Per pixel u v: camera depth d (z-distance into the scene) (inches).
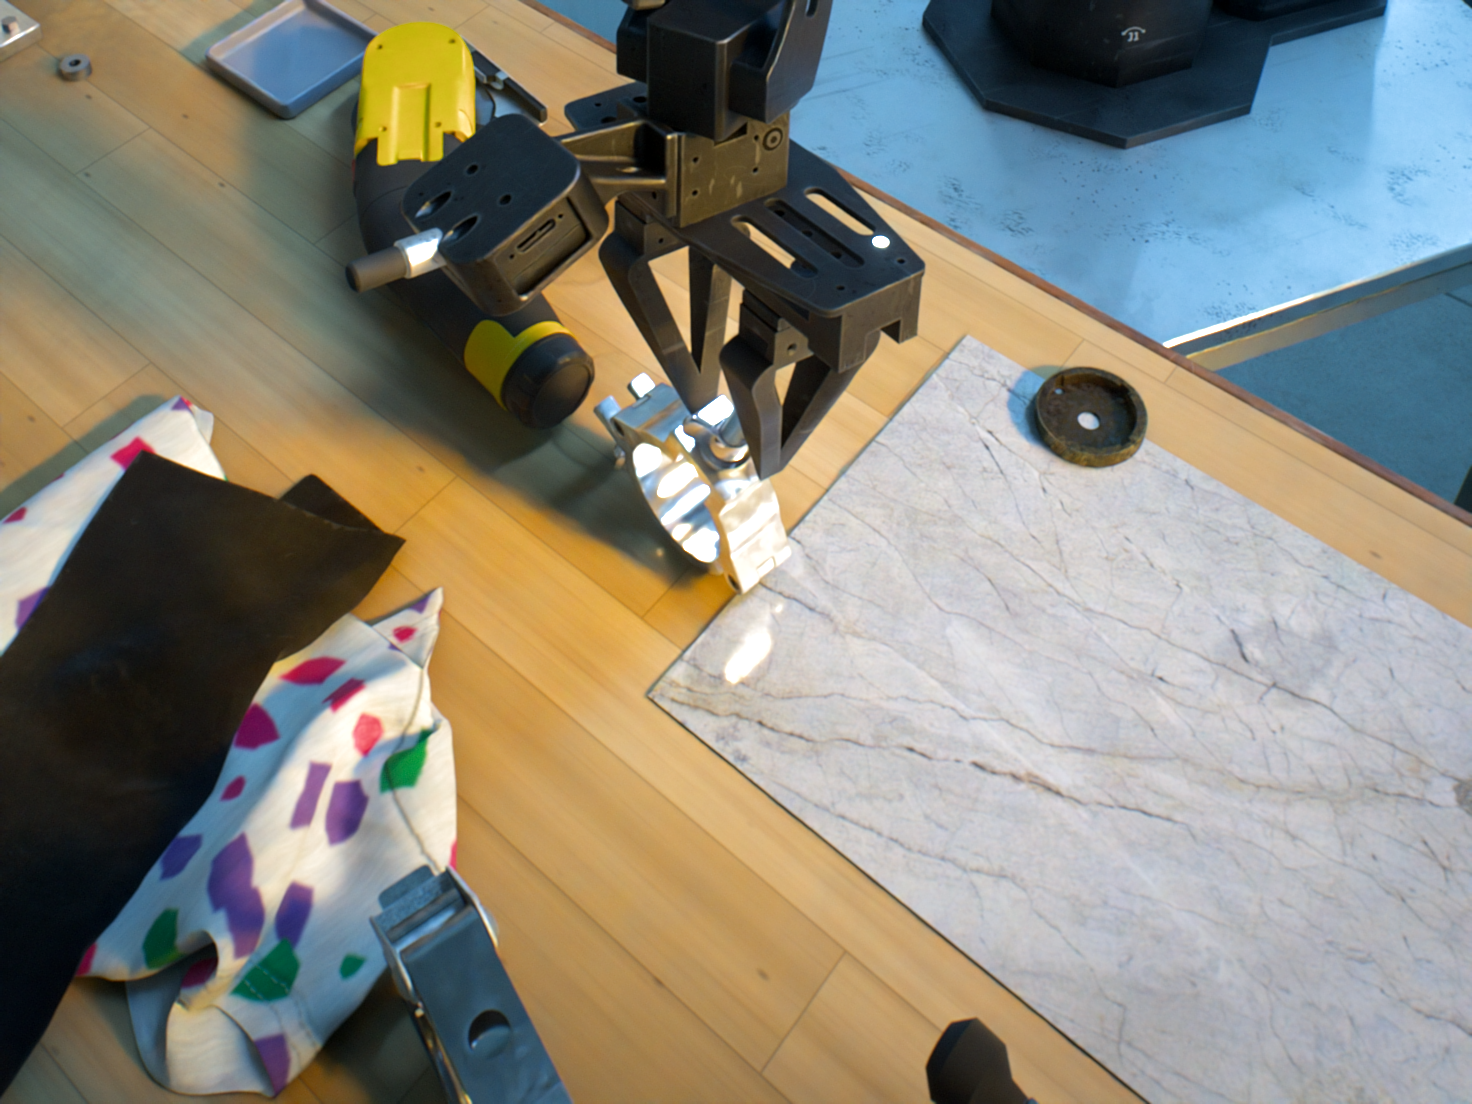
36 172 31.75
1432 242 34.21
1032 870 21.32
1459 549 25.07
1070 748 22.59
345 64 33.52
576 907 21.04
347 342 28.38
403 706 22.33
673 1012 20.07
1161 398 27.34
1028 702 23.12
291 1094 19.40
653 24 19.19
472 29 35.13
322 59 34.19
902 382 27.63
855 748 22.61
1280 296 33.07
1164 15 36.63
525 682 23.45
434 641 23.59
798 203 20.67
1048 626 24.03
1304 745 22.61
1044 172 35.92
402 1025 19.98
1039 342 28.30
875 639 23.89
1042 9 37.23
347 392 27.53
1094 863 21.38
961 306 28.95
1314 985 20.22
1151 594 24.43
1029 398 27.29
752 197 20.68
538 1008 20.12
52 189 31.38
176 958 19.70
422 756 21.82
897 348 28.21
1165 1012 19.99
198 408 27.29
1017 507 25.63
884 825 21.78
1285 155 36.30
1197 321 32.57
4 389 27.62
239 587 24.09
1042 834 21.68
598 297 29.16
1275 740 22.66
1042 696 23.19
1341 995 20.13
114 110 33.15
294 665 23.43
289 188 31.36
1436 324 68.99
